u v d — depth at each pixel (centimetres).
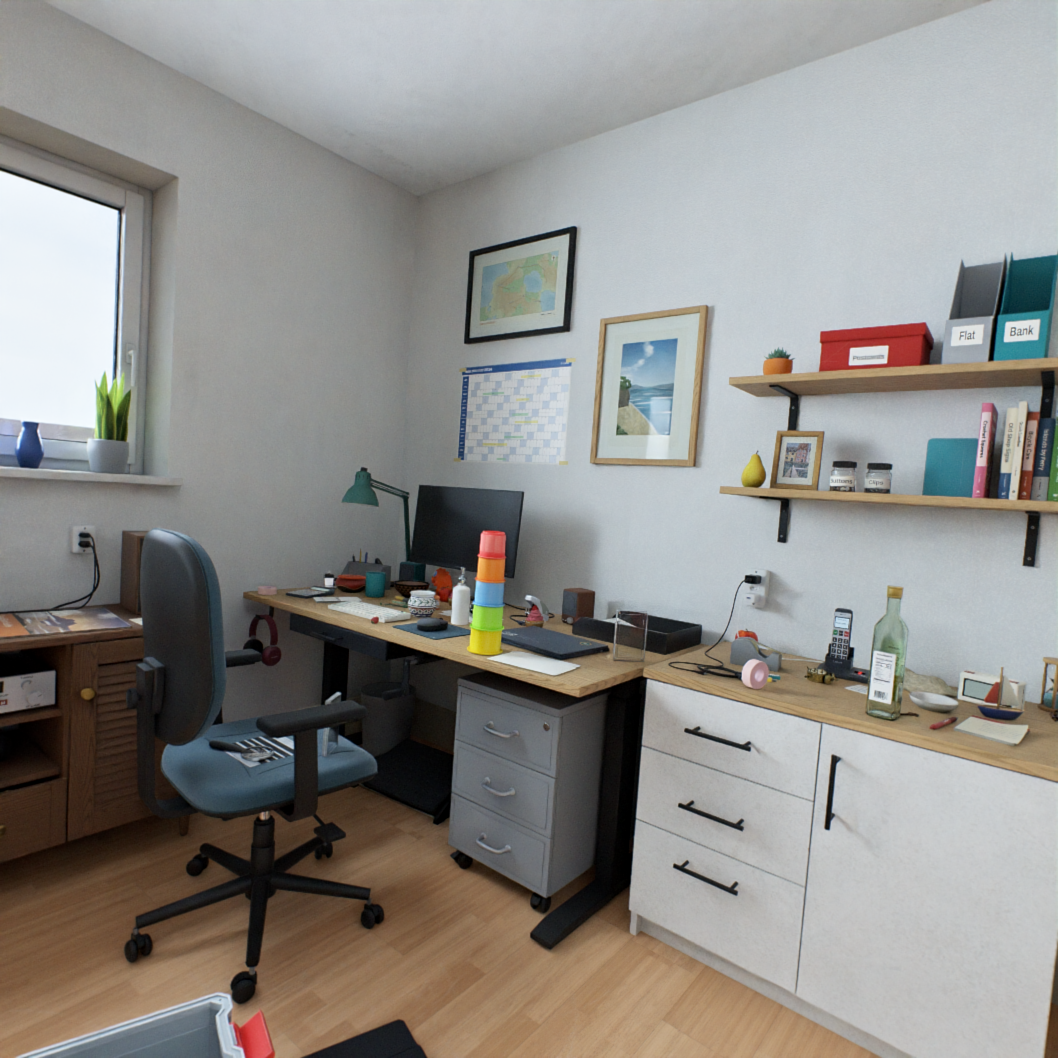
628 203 242.1
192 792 153.3
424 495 274.0
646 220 237.5
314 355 279.0
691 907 167.5
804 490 181.0
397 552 323.5
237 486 258.1
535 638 202.2
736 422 216.9
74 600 218.6
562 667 175.4
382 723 277.2
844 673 177.9
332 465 290.6
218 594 142.0
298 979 155.9
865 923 142.3
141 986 150.6
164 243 239.0
